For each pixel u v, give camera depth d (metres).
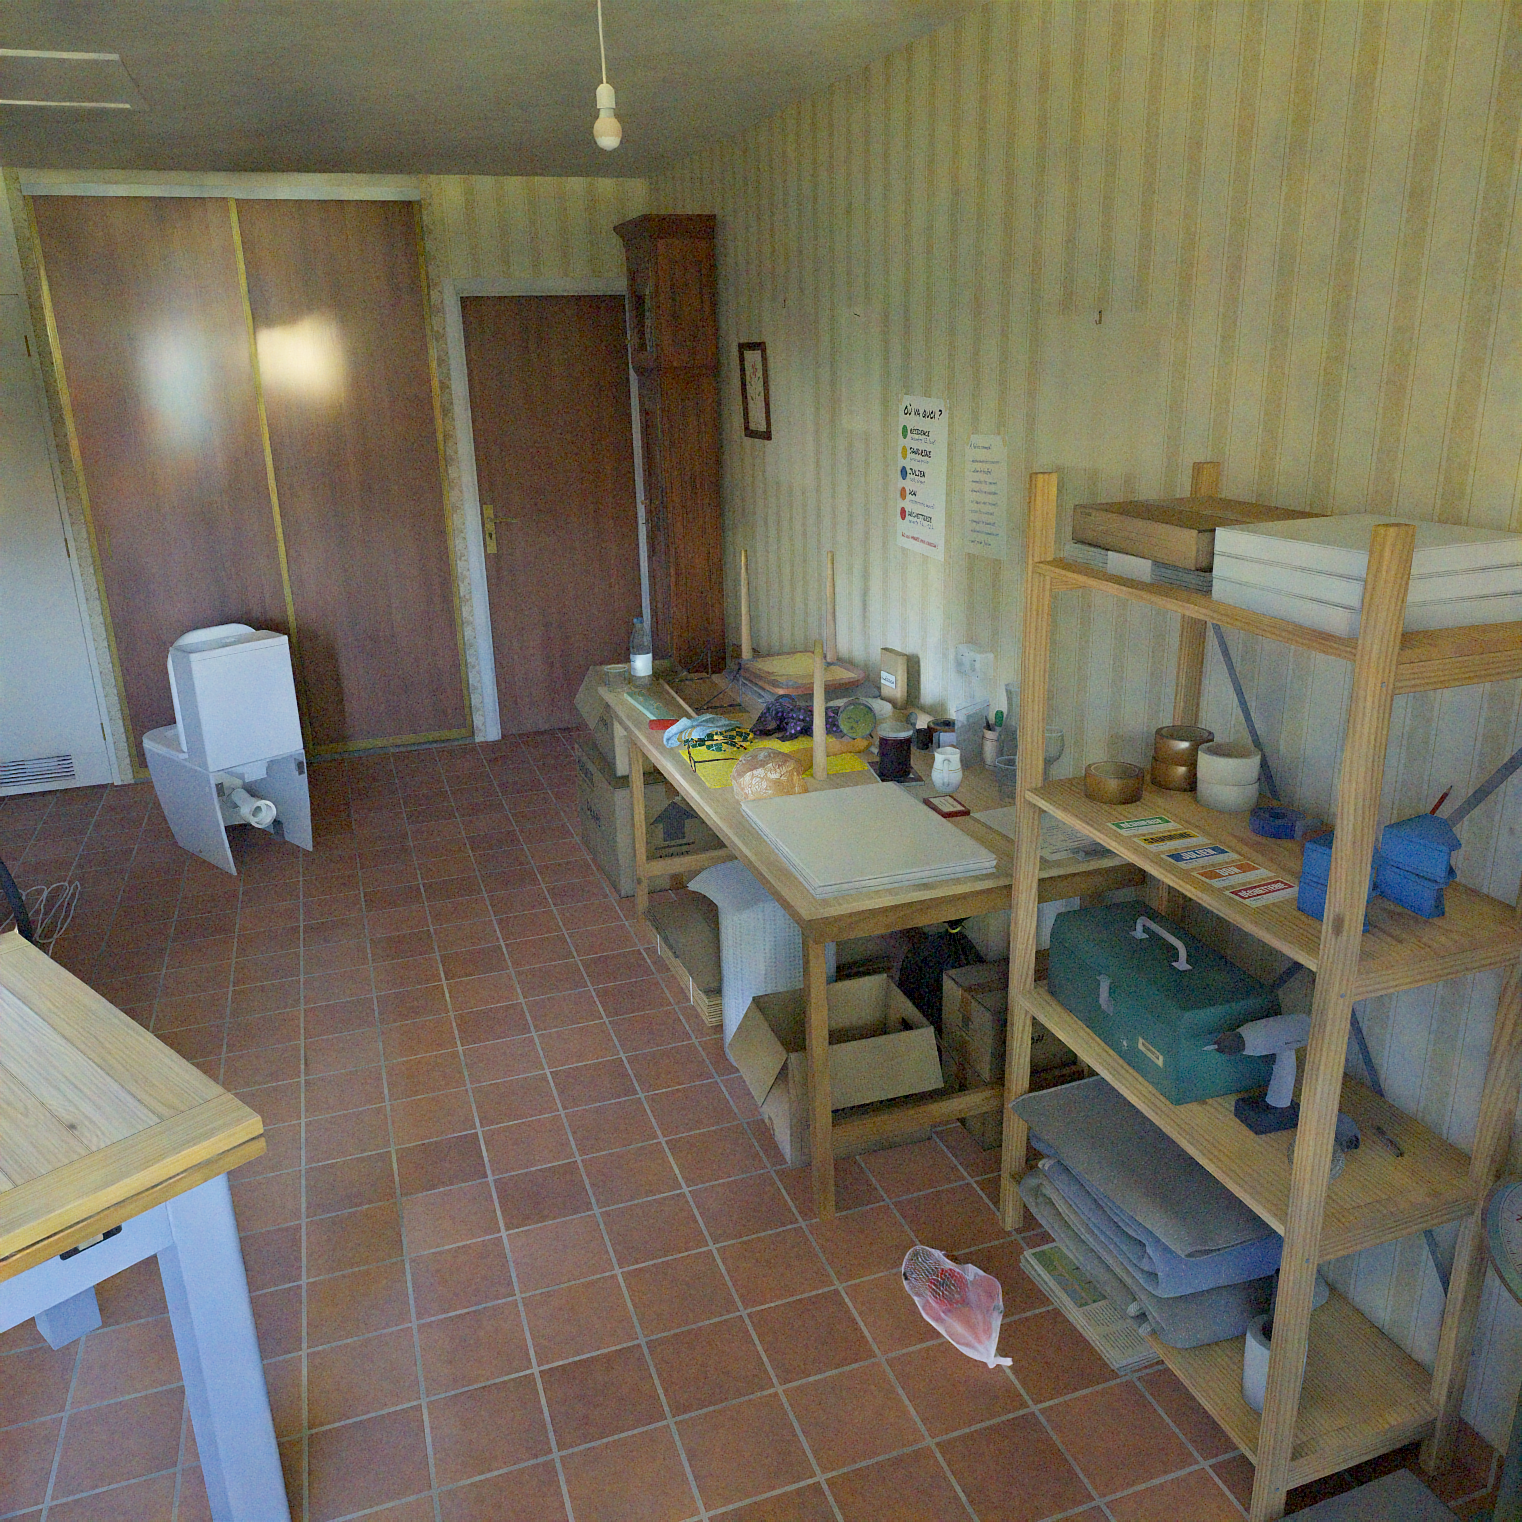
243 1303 1.787
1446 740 1.919
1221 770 2.168
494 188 5.402
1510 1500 1.810
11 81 3.361
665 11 2.864
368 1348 2.361
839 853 2.520
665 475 5.000
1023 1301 2.435
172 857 4.742
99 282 5.036
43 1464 2.130
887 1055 2.803
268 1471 1.874
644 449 5.250
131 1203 1.595
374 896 4.350
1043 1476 2.058
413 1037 3.440
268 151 4.619
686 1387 2.253
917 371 3.407
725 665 5.315
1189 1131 2.008
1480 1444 2.019
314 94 3.655
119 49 3.077
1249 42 2.120
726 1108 3.080
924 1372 2.273
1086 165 2.586
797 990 3.027
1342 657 1.548
